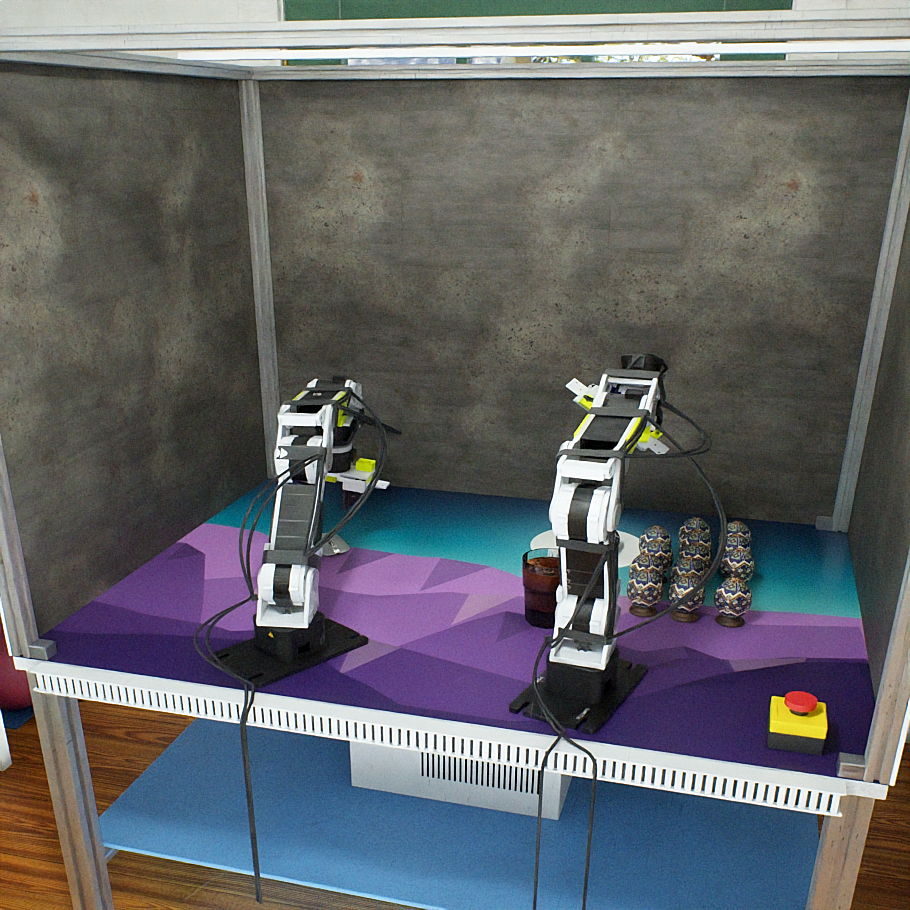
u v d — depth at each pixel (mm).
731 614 1733
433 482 2388
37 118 1544
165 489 2028
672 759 1390
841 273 1976
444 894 1739
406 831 1893
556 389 2219
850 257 1960
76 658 1641
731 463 2185
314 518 1596
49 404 1656
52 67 1562
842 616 1787
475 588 1890
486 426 2296
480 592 1874
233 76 2015
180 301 1993
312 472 1642
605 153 1998
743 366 2096
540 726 1460
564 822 1918
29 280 1573
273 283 2288
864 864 2113
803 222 1957
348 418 1893
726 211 1984
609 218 2046
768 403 2113
